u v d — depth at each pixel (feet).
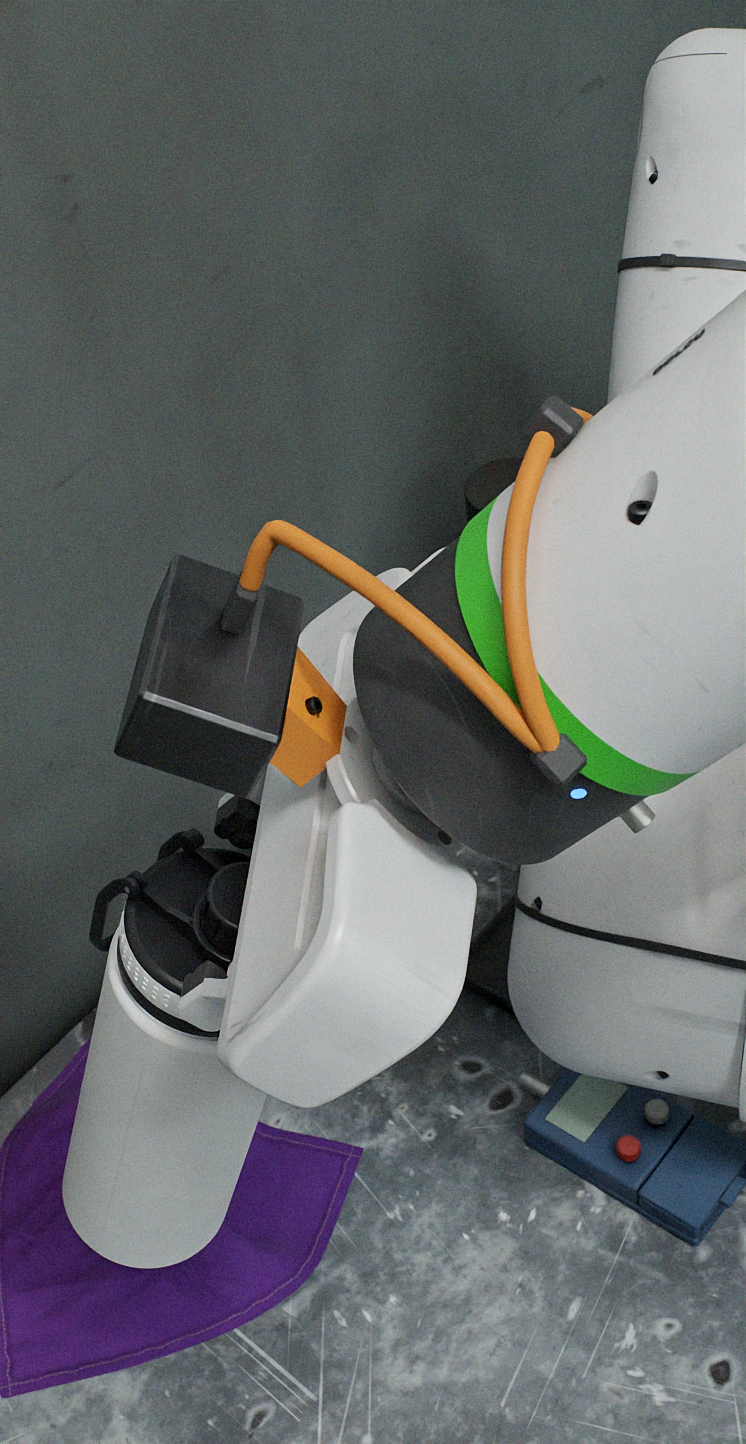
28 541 3.315
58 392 3.232
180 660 1.873
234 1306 3.426
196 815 4.062
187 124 3.230
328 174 3.579
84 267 3.167
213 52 3.214
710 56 2.847
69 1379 3.373
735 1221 3.459
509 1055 3.777
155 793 3.911
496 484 4.068
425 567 1.879
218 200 3.364
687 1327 3.321
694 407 1.584
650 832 2.920
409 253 3.883
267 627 1.950
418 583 1.857
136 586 3.599
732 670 1.639
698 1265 3.404
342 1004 1.825
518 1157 3.605
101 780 3.749
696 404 1.583
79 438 3.317
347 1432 3.250
